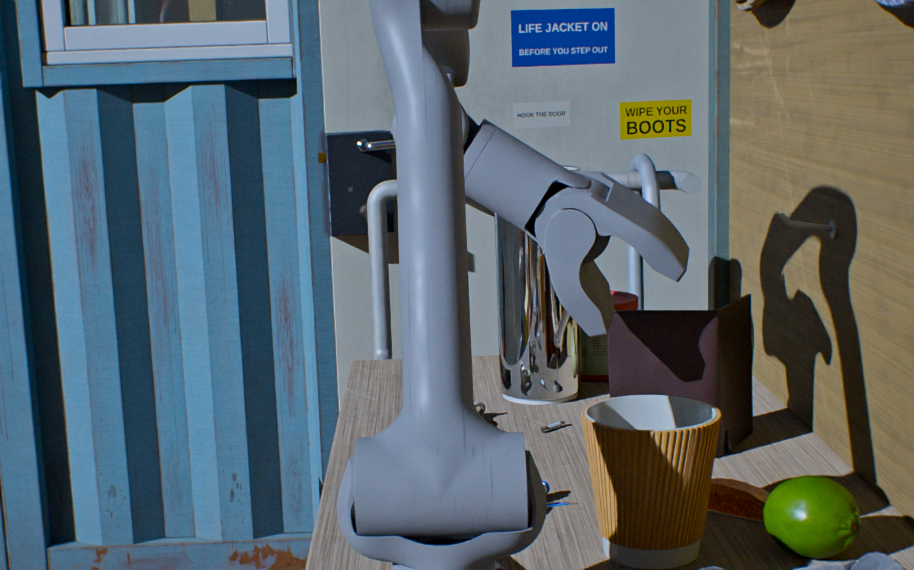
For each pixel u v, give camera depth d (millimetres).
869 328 1112
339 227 2475
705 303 2768
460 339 823
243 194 2894
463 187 859
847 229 1160
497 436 805
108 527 3013
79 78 2817
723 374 1208
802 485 958
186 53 2821
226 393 2962
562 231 1093
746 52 1492
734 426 1242
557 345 1409
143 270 2941
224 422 2974
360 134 2457
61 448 3013
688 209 2720
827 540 941
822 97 1218
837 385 1205
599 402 1007
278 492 3041
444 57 1094
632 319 1210
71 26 2828
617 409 1018
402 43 871
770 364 1438
